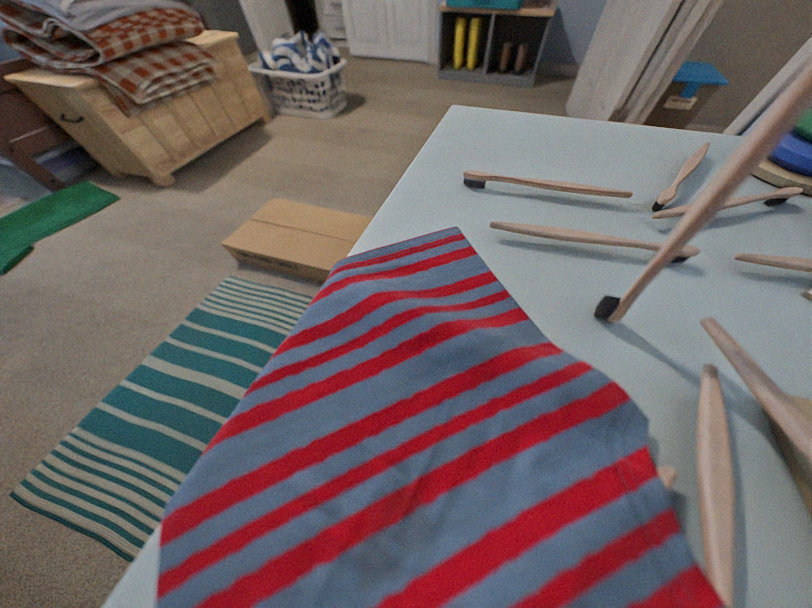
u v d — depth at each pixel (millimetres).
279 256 964
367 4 2442
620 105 1247
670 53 1066
